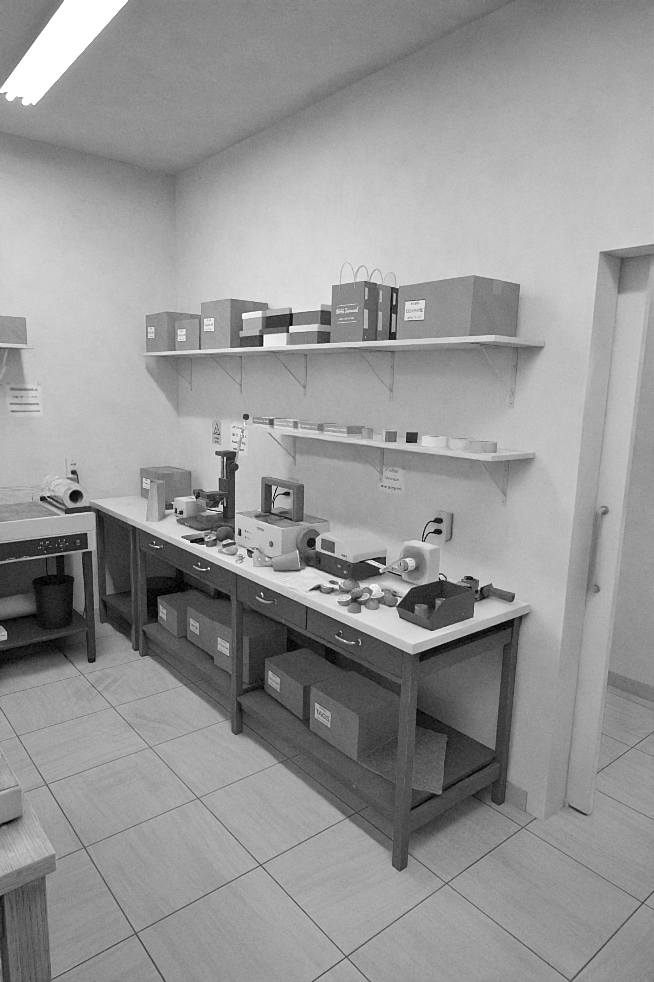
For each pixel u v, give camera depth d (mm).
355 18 2362
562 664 2345
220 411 4046
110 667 3642
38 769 2677
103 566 4230
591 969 1821
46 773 2651
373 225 2854
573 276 2150
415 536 2826
